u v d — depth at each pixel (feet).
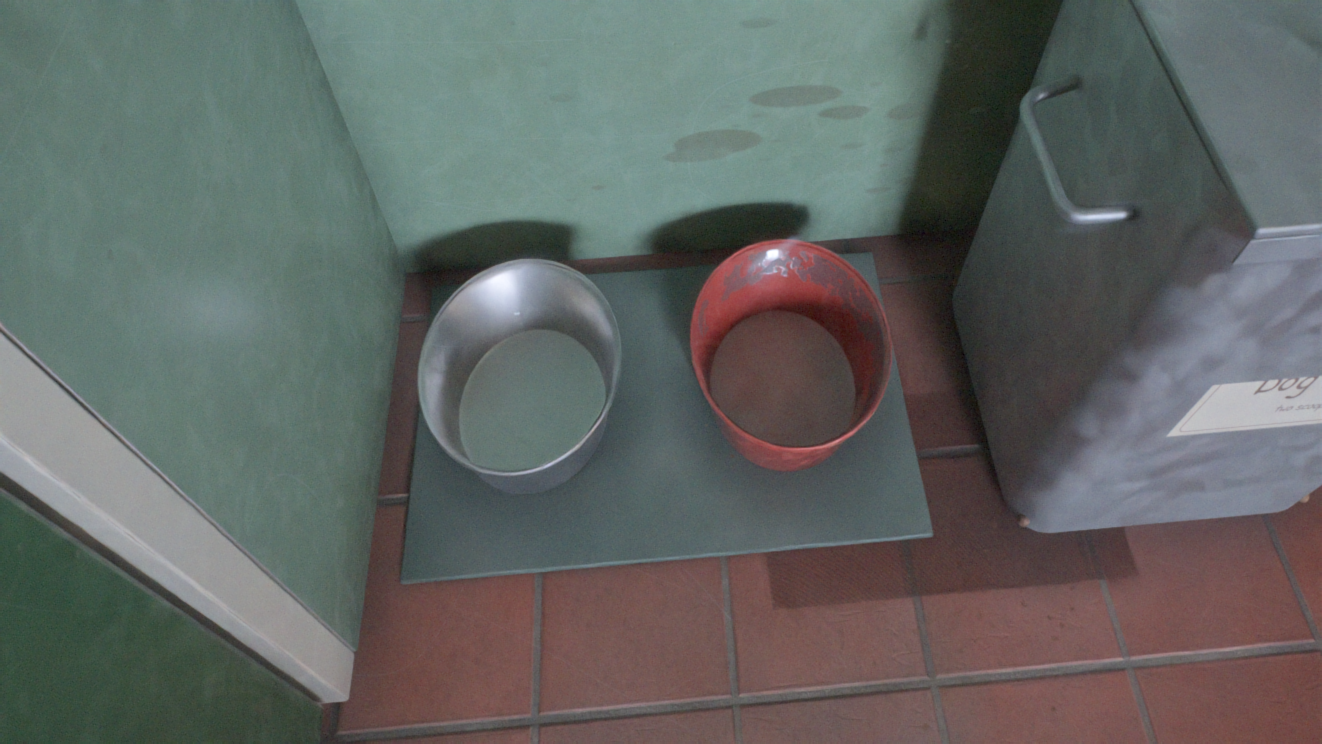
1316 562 1.897
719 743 1.724
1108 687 1.769
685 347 2.186
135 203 1.118
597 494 1.984
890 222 2.344
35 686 0.946
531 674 1.797
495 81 1.865
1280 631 1.822
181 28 1.252
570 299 2.098
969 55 1.917
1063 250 1.606
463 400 2.098
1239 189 1.095
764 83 1.931
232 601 1.320
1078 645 1.857
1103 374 1.493
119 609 1.098
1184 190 1.230
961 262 2.334
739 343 2.175
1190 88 1.188
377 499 2.003
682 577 1.899
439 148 2.002
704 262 2.346
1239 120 1.155
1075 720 1.737
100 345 1.032
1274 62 1.212
